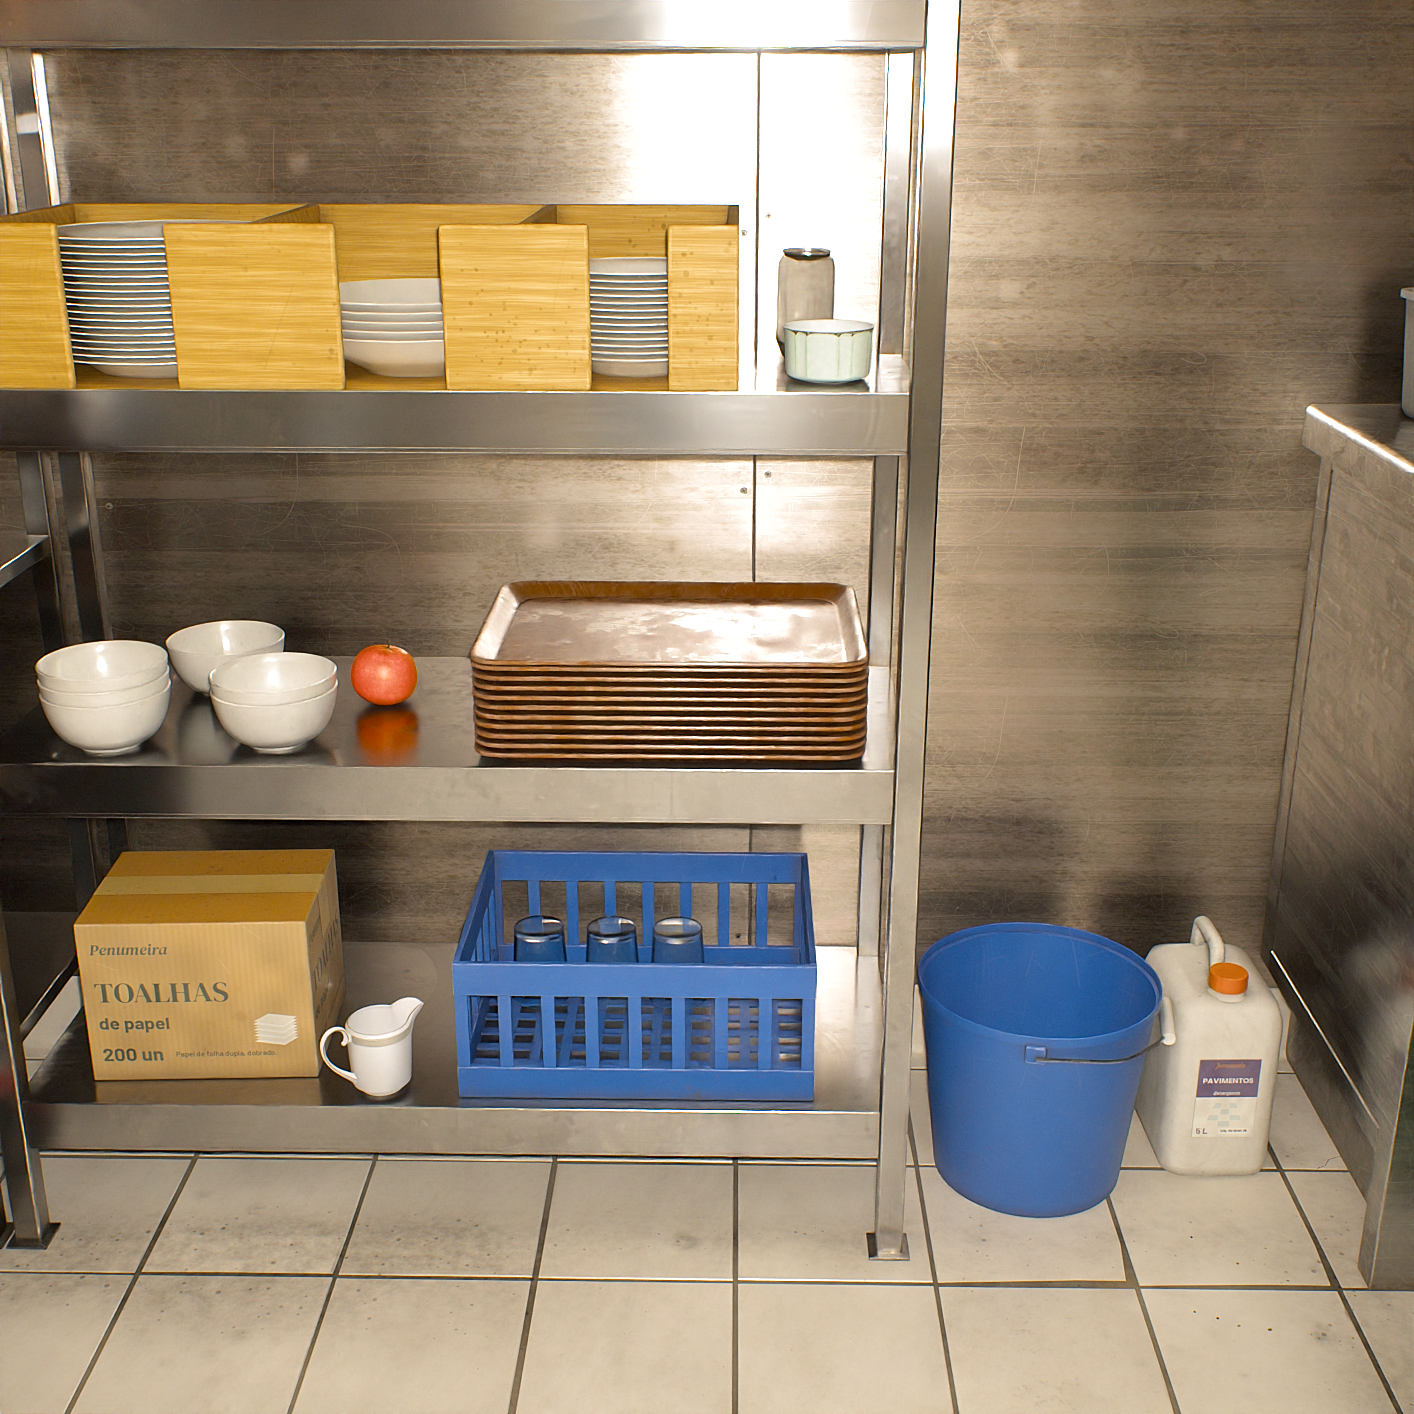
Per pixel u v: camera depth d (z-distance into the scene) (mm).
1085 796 2229
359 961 2266
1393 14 1906
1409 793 1799
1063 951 2156
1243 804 2230
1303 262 1999
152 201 1998
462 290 1664
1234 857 2255
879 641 2132
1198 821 2239
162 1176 2094
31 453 2072
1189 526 2108
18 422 1650
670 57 1935
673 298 1663
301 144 1975
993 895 2281
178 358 1692
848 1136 1903
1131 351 2037
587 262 1654
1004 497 2098
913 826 1772
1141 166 1964
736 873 2184
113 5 1521
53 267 1664
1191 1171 2082
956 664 2172
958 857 2263
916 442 1637
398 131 1969
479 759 1851
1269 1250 1964
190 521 2129
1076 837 2249
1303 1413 1724
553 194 1988
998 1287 1905
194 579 2154
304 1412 1725
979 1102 1976
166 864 2074
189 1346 1813
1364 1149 2052
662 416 1636
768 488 2100
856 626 1900
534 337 1678
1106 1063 1915
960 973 2150
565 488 2105
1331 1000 2030
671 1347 1813
